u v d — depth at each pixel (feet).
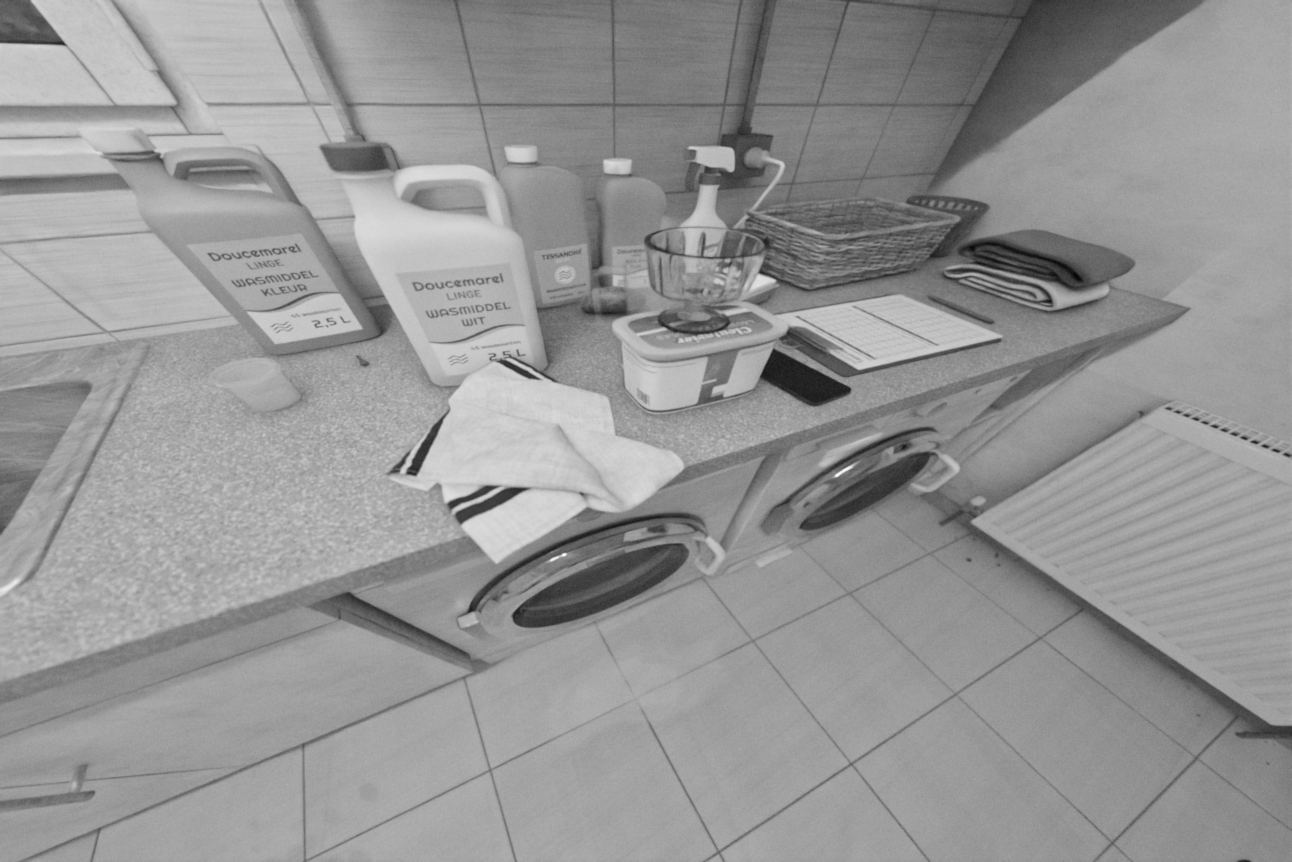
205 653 1.382
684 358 1.436
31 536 1.189
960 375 1.958
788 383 1.831
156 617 1.033
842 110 2.694
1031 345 2.196
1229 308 2.494
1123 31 2.400
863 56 2.482
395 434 1.566
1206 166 2.357
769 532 3.066
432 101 1.879
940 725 3.166
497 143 2.097
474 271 1.426
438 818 2.720
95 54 1.616
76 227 1.743
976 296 2.685
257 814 2.717
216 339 2.078
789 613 3.806
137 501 1.304
